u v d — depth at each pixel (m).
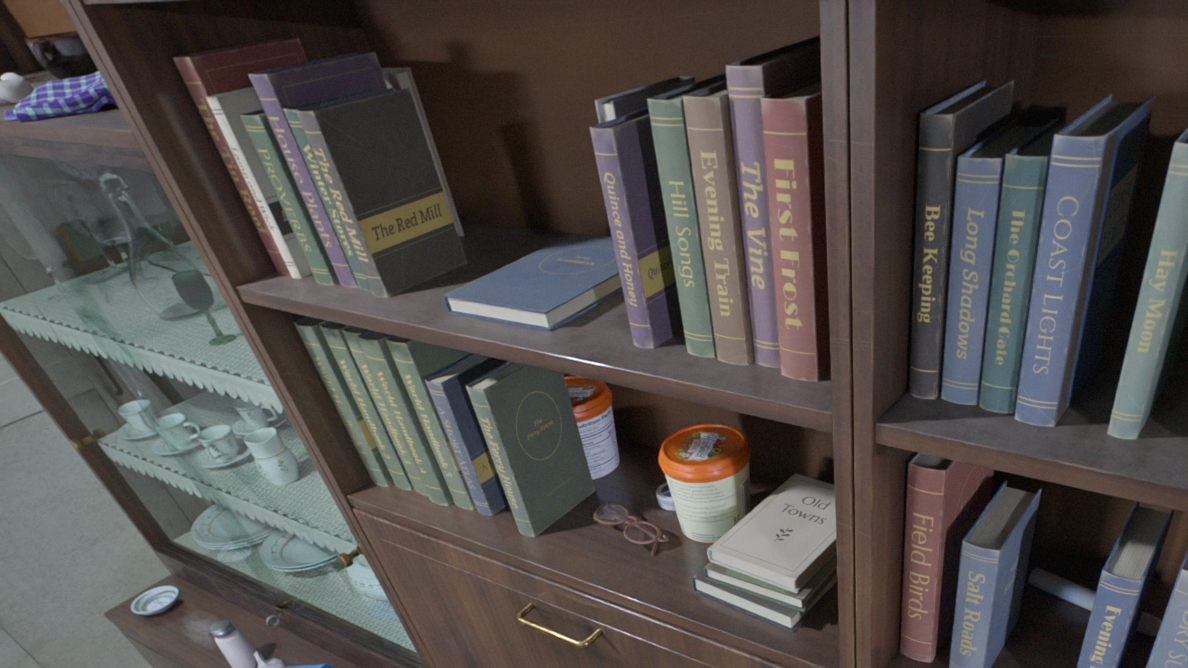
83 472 2.237
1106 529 0.899
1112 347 0.676
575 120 0.915
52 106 0.952
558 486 1.057
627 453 1.193
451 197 1.013
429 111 1.014
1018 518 0.727
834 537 0.900
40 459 2.148
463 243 1.020
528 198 1.021
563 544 1.033
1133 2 0.606
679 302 0.697
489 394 0.916
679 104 0.583
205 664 1.654
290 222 0.899
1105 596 0.653
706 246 0.643
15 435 2.089
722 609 0.917
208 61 0.838
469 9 0.895
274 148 0.838
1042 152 0.509
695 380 0.684
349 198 0.823
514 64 0.910
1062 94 0.665
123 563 2.390
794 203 0.576
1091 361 0.630
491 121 0.976
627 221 0.664
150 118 0.840
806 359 0.656
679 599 0.936
